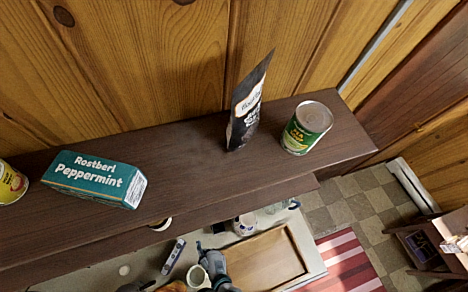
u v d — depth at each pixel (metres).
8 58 0.287
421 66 0.708
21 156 0.444
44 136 0.433
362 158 1.849
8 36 0.266
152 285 0.948
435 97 1.042
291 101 0.585
